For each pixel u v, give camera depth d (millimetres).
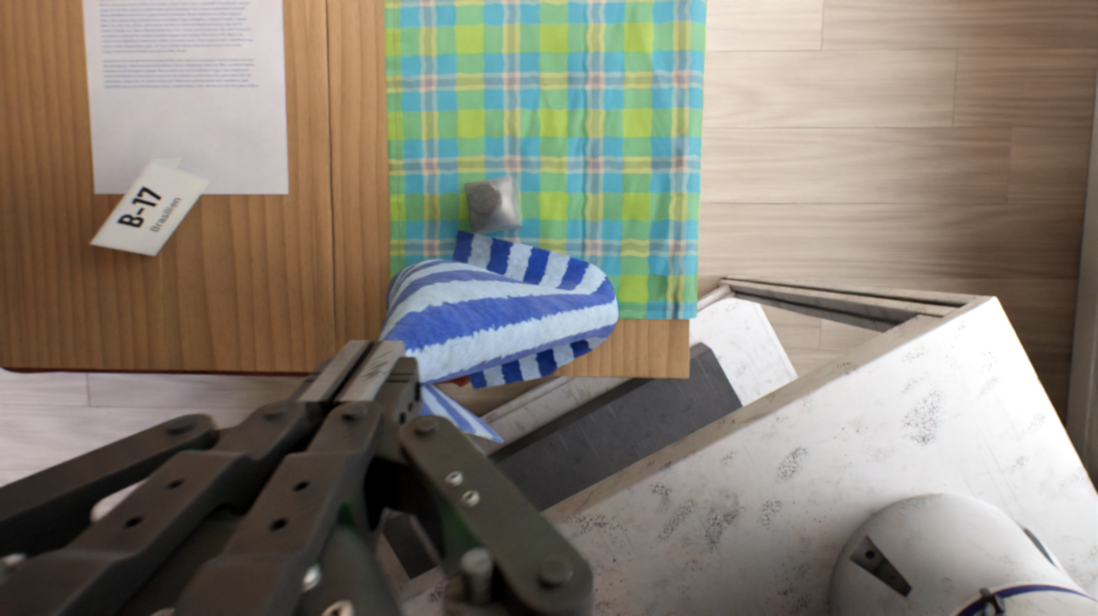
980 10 1300
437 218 449
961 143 1328
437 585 538
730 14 1326
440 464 108
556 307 327
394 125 444
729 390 1153
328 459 101
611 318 400
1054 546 506
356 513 106
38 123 458
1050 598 383
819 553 517
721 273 1380
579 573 83
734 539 519
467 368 235
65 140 458
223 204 457
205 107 450
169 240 461
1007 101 1315
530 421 1281
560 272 443
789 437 509
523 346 284
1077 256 1338
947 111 1323
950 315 502
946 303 538
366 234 453
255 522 87
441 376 214
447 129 442
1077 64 1301
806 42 1324
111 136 455
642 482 519
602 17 429
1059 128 1315
